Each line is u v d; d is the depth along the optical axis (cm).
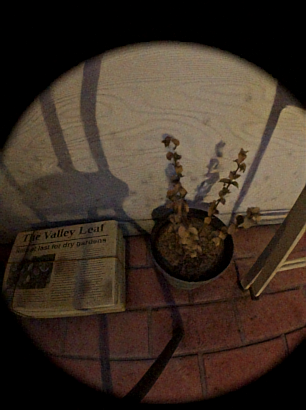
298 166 33.5
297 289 38.7
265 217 48.1
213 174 34.2
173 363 30.4
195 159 30.9
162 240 32.7
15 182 30.1
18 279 29.5
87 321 35.3
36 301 27.1
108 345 32.4
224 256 31.0
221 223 34.0
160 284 40.8
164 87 20.7
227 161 31.7
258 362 29.4
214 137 27.4
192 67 18.7
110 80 19.2
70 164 29.0
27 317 32.3
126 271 40.3
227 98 22.2
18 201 34.5
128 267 43.8
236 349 31.5
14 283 28.9
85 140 25.7
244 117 24.7
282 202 43.8
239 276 41.6
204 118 24.7
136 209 41.1
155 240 33.7
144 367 29.9
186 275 28.7
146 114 23.5
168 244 32.5
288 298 37.5
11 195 32.7
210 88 21.1
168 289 40.0
